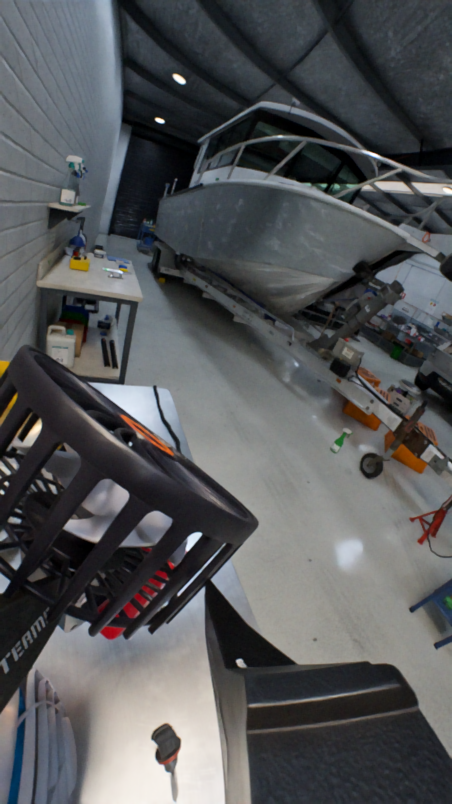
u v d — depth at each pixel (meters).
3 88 0.664
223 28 4.021
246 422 2.662
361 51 3.667
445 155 4.707
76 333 1.956
